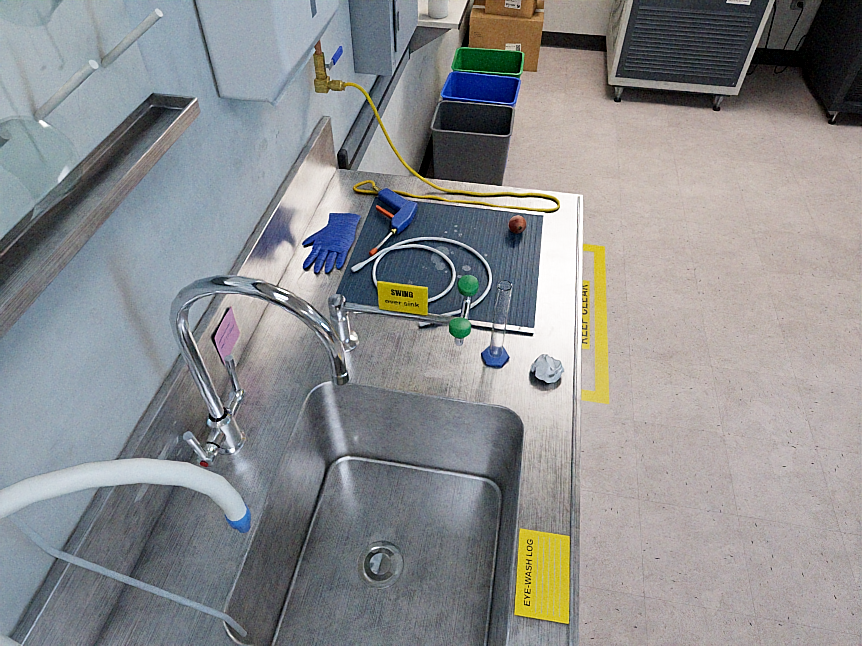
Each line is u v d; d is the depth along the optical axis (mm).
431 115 3172
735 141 3422
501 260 1347
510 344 1187
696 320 2472
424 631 1054
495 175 2722
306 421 1103
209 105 964
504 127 2809
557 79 3928
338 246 1369
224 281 728
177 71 865
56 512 738
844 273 2673
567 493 972
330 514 1199
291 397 1097
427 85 2930
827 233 2864
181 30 862
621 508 1913
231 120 1042
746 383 2254
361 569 1124
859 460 2036
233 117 1048
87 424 774
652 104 3709
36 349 671
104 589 821
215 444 964
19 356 649
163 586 869
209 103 963
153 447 895
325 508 1207
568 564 892
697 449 2061
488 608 1080
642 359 2330
